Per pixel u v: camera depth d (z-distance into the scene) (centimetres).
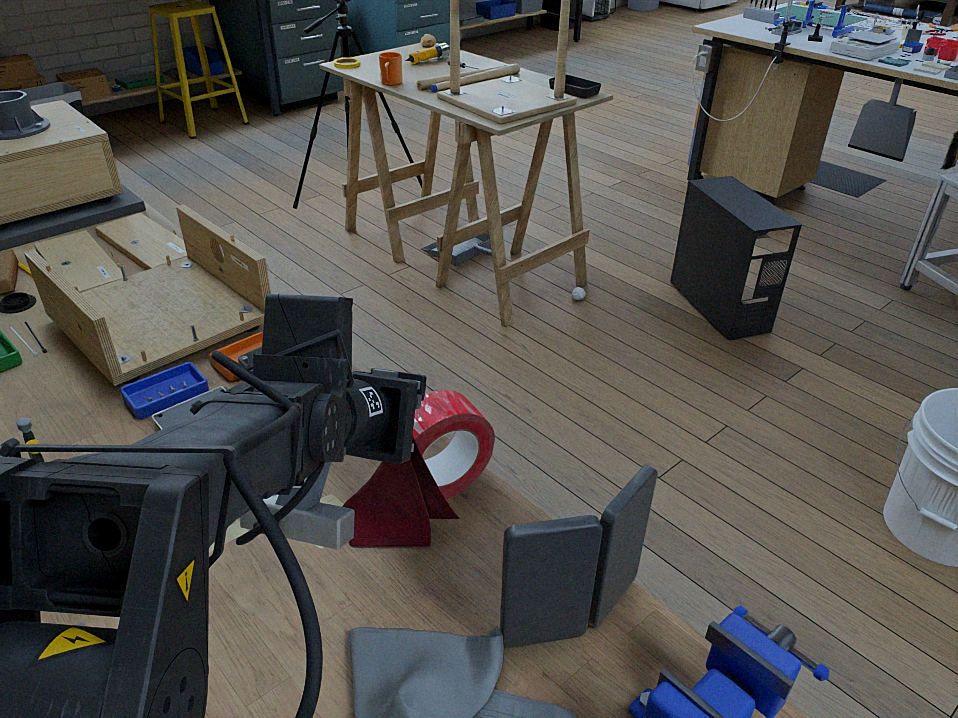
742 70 355.3
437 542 84.7
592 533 66.3
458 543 84.6
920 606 186.0
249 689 70.4
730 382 257.8
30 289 127.5
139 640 26.8
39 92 403.9
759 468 224.3
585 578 69.8
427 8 516.7
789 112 346.3
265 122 462.5
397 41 513.5
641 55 596.9
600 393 252.2
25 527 30.1
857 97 515.5
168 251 135.6
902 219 362.2
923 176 405.1
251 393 48.3
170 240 139.0
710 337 279.6
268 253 328.1
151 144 430.8
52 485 29.7
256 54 470.4
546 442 232.5
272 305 57.0
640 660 73.2
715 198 272.7
